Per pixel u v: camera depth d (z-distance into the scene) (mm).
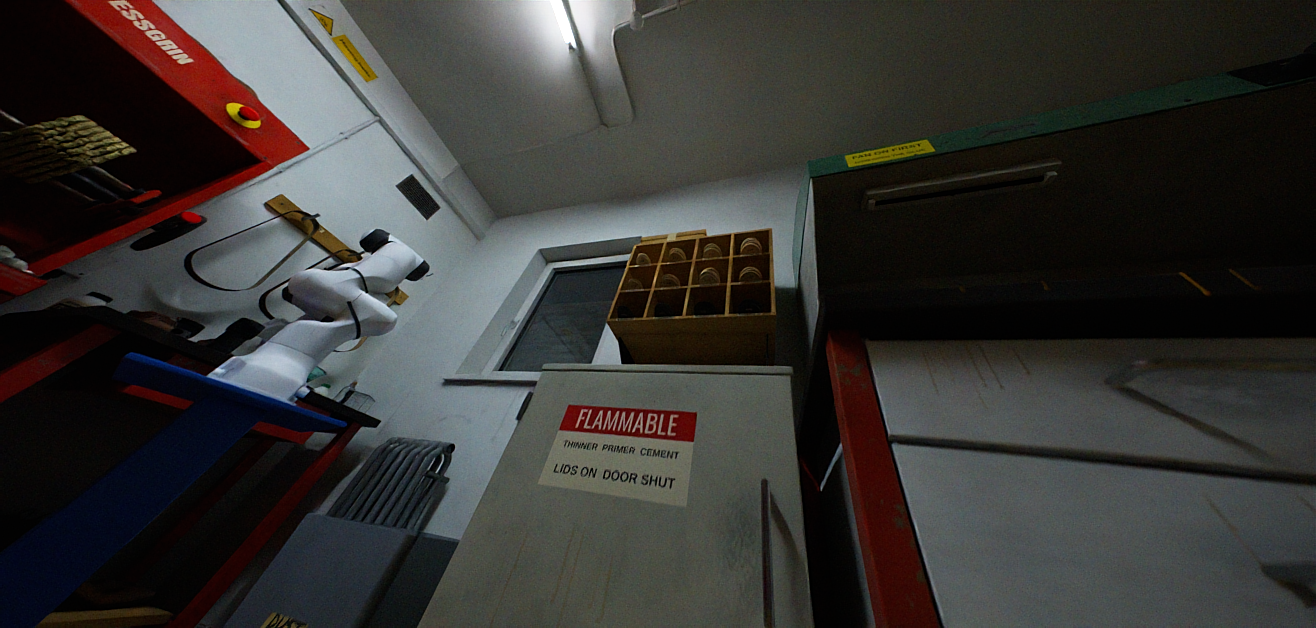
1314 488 280
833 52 1597
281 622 579
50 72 1093
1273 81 709
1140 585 267
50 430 1124
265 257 1529
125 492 672
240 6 1507
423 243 2189
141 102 1141
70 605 1014
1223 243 931
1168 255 974
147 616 1012
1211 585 261
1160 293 358
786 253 1539
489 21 1755
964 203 946
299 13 1645
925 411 377
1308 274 338
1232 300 346
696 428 604
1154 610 259
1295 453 294
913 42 1531
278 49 1603
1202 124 755
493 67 1914
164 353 1023
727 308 1025
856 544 512
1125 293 366
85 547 638
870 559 315
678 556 487
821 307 474
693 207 2041
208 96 1137
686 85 1799
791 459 528
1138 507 292
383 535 622
